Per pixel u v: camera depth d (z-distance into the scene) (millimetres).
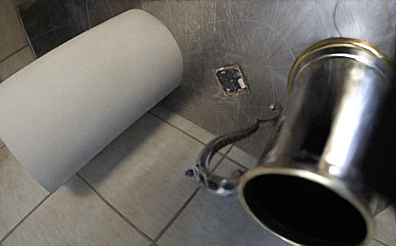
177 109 363
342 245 113
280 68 211
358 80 130
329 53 160
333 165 95
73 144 200
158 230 254
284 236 143
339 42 155
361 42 145
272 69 217
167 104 372
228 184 144
